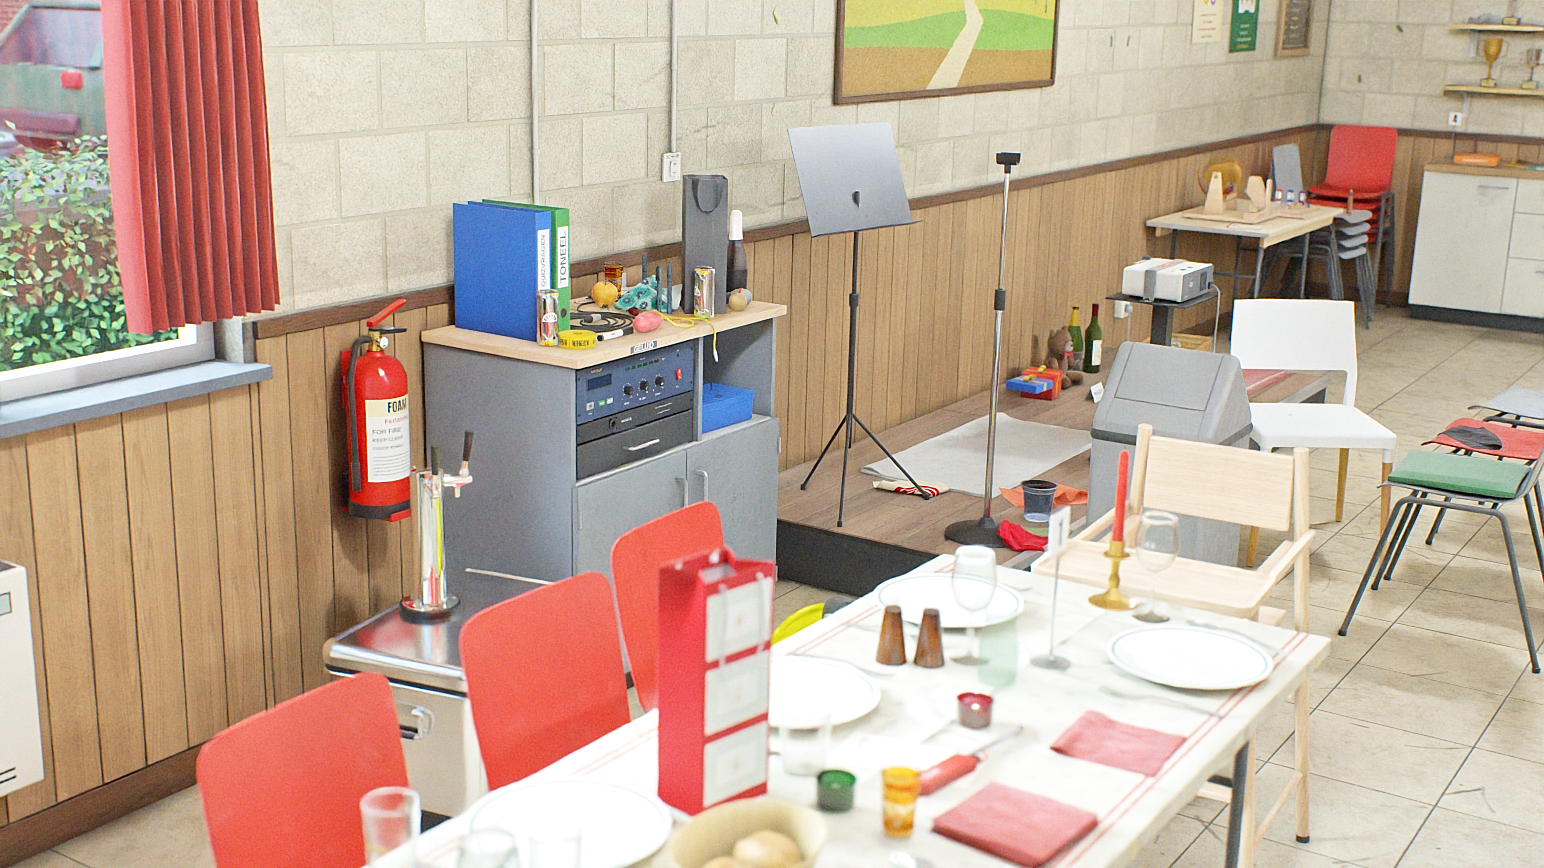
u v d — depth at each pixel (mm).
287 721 2549
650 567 3424
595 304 4836
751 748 2397
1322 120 10579
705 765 2335
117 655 3821
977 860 2271
